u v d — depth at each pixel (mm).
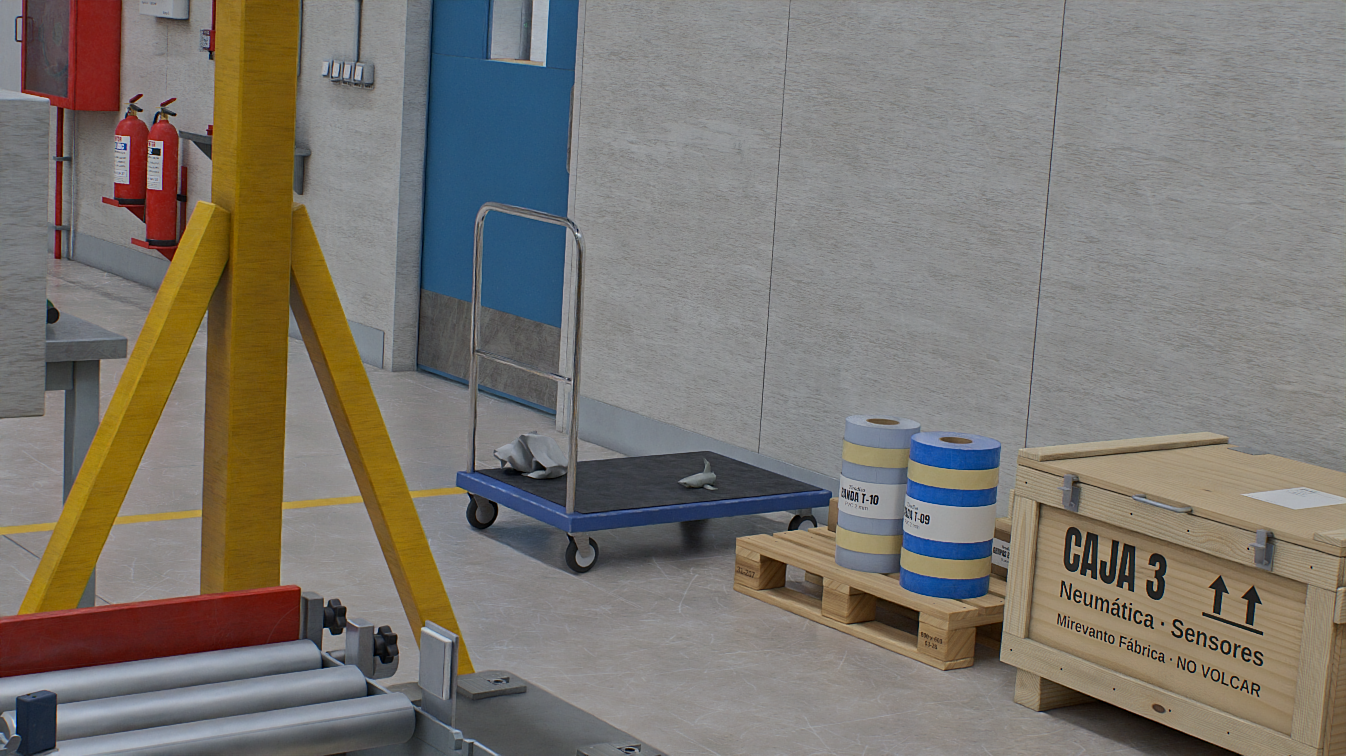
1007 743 4953
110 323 9777
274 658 2382
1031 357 6149
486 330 8656
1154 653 4891
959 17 6313
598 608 5815
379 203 9047
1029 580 5169
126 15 10997
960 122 6329
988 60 6228
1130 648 4946
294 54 2888
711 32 7233
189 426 7742
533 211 6146
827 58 6779
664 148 7469
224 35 2881
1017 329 6187
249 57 2853
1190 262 5683
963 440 5645
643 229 7587
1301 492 4966
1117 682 4960
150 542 6185
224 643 2417
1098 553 5010
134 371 2869
